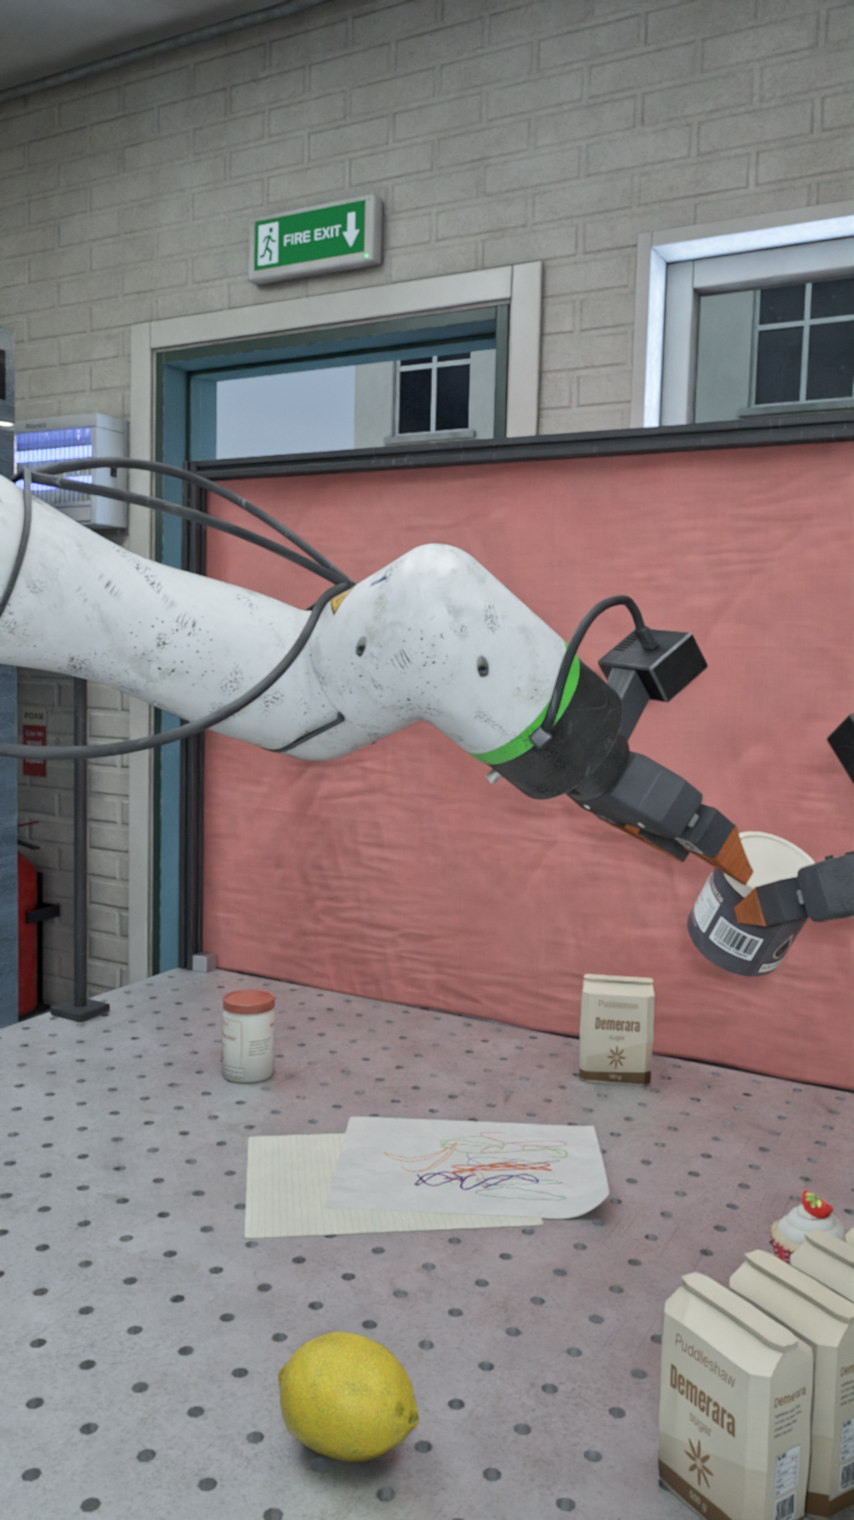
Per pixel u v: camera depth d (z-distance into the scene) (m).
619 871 1.540
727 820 0.808
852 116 2.004
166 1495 0.708
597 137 2.229
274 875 1.822
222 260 2.688
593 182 2.239
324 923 1.771
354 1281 0.955
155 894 2.910
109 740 2.959
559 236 2.279
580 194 2.253
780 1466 0.668
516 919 1.619
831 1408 0.691
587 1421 0.787
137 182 2.798
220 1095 1.346
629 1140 1.250
